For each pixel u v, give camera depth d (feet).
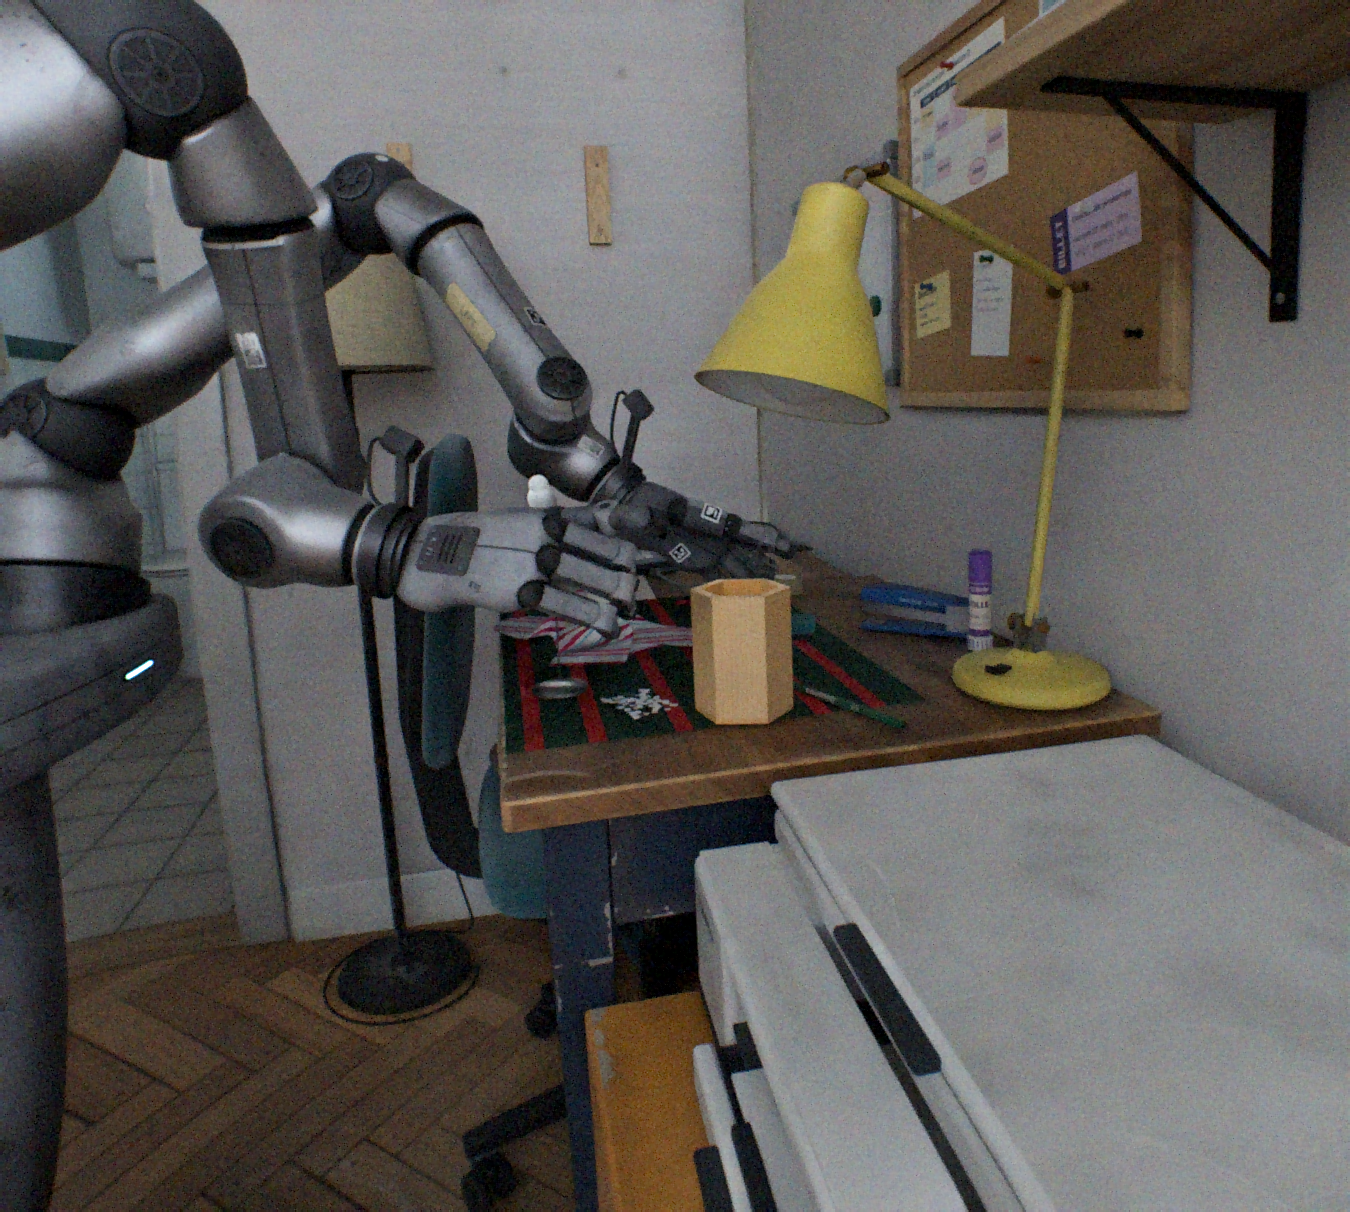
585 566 1.950
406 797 5.693
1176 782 1.861
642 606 3.651
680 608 3.592
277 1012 4.928
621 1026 1.900
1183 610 2.325
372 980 5.077
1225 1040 1.125
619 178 5.521
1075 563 2.761
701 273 5.715
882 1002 1.242
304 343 2.011
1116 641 2.597
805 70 4.701
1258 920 1.368
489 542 1.943
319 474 2.103
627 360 5.673
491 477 5.565
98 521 2.725
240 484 1.969
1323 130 1.822
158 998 5.102
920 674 2.686
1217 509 2.187
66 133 1.623
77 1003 5.149
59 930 2.501
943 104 3.246
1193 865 1.536
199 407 5.075
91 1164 4.170
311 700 5.479
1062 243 2.636
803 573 4.198
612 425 2.806
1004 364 2.988
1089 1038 1.138
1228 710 2.191
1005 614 3.172
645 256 5.618
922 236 3.486
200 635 5.266
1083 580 2.728
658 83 5.503
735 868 1.852
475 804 5.805
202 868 6.495
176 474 11.921
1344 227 1.790
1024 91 1.803
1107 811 1.752
